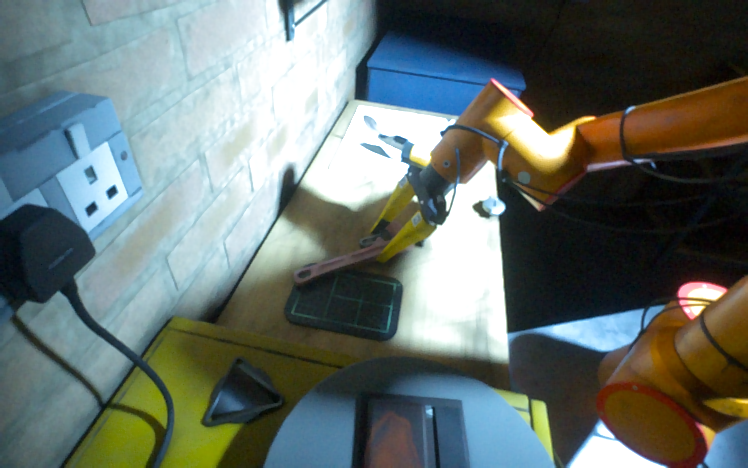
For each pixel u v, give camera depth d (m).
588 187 2.252
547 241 2.074
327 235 0.771
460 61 1.321
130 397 0.410
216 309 0.622
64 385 0.350
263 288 0.660
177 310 0.508
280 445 0.351
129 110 0.363
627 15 1.716
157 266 0.452
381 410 0.369
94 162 0.283
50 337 0.326
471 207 0.876
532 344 0.747
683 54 1.763
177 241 0.481
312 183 0.898
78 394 0.368
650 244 2.121
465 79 1.217
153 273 0.447
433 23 1.670
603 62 1.845
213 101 0.498
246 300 0.639
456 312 0.654
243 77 0.562
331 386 0.395
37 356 0.317
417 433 0.356
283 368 0.447
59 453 0.361
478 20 1.771
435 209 0.622
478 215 0.856
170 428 0.380
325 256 0.727
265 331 0.599
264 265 0.699
